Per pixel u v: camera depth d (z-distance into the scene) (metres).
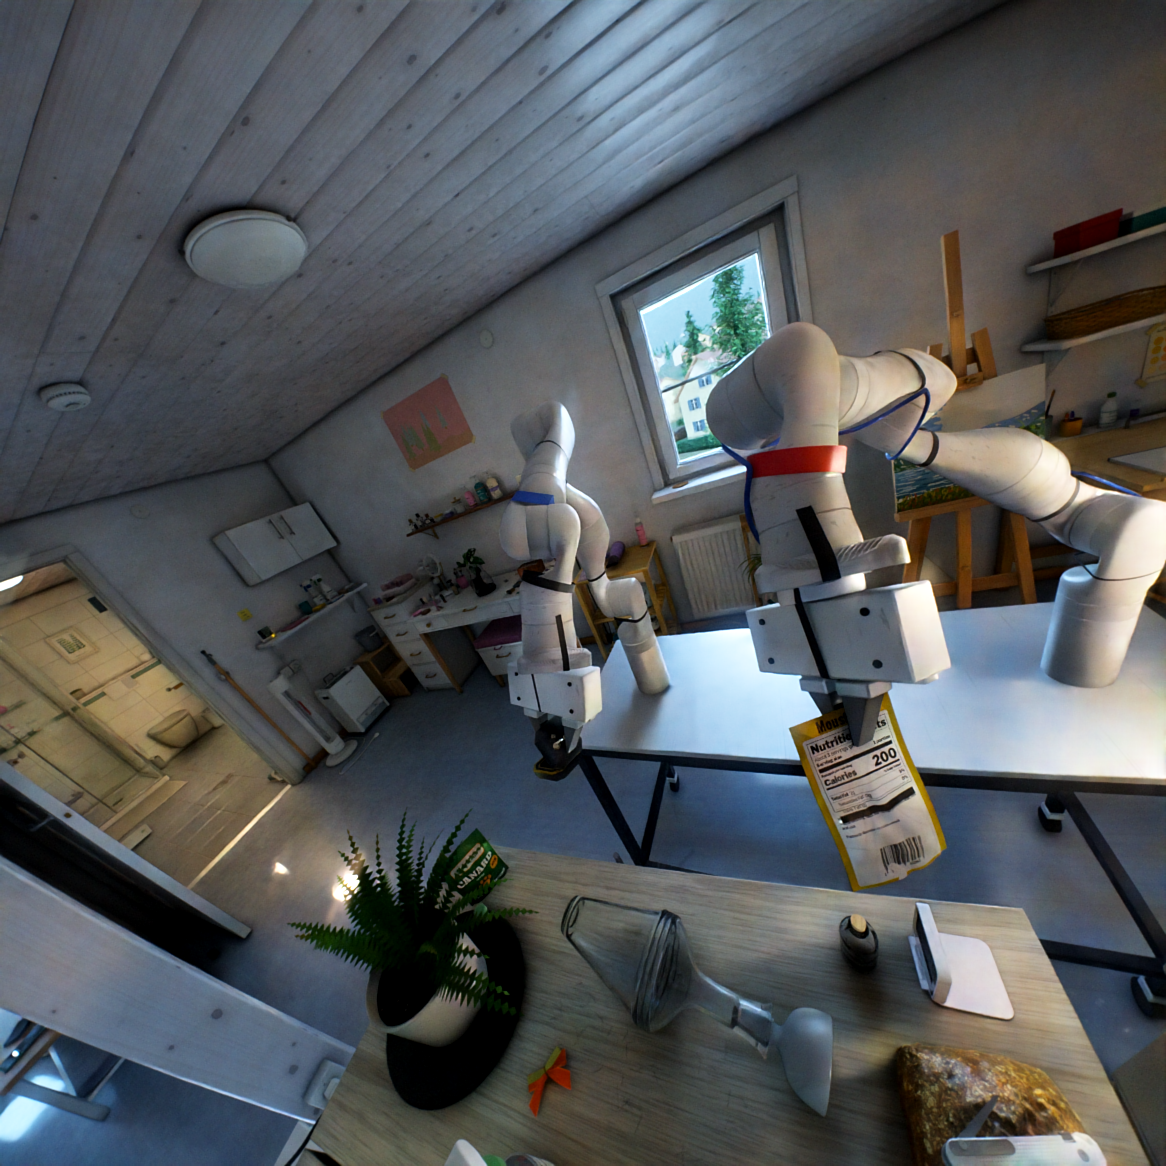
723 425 0.319
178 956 1.713
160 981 0.681
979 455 0.464
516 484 2.420
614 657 1.211
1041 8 0.978
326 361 1.749
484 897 0.689
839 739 0.294
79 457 1.521
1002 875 0.996
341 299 1.316
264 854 2.222
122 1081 1.344
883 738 0.296
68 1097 1.189
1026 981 0.375
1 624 3.398
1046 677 0.638
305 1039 0.867
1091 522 0.505
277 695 2.562
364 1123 0.471
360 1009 1.307
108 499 2.113
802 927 0.491
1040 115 1.098
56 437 1.299
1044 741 0.557
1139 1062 0.478
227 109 0.593
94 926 0.624
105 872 1.861
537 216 1.320
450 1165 0.296
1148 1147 0.467
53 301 0.784
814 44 0.959
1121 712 0.545
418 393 2.279
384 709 3.226
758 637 0.347
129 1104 1.264
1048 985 0.366
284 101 0.622
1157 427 1.269
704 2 0.737
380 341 1.796
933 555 1.923
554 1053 0.463
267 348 1.410
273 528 2.727
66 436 1.325
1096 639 0.555
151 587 2.232
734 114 1.157
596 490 2.286
